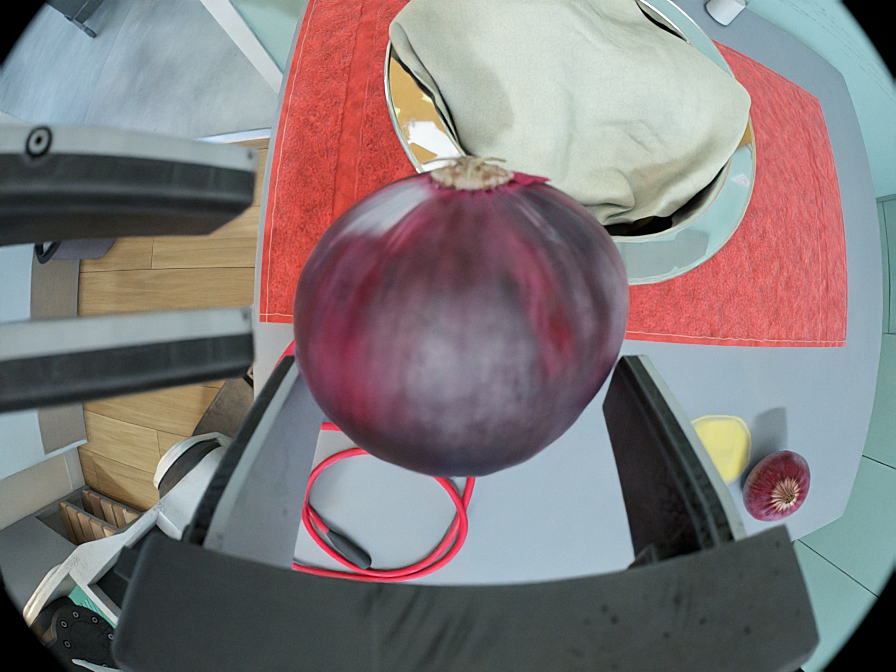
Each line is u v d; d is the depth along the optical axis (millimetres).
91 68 980
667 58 200
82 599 568
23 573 432
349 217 76
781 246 298
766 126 290
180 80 998
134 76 992
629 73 207
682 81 205
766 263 299
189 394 1059
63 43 957
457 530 310
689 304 301
